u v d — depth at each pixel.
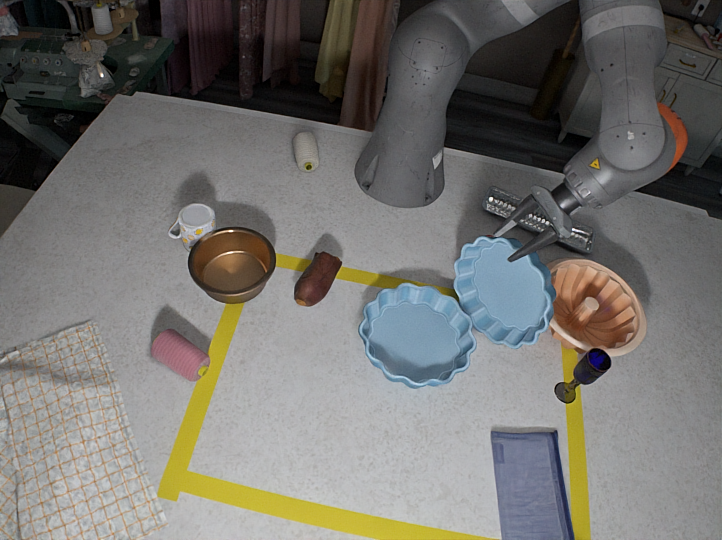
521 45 3.036
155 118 1.364
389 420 0.913
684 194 2.983
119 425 0.833
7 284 0.975
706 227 1.387
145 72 1.759
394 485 0.840
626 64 0.711
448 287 1.121
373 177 1.263
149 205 1.160
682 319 1.153
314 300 1.008
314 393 0.927
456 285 1.064
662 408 0.994
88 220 1.109
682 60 2.505
